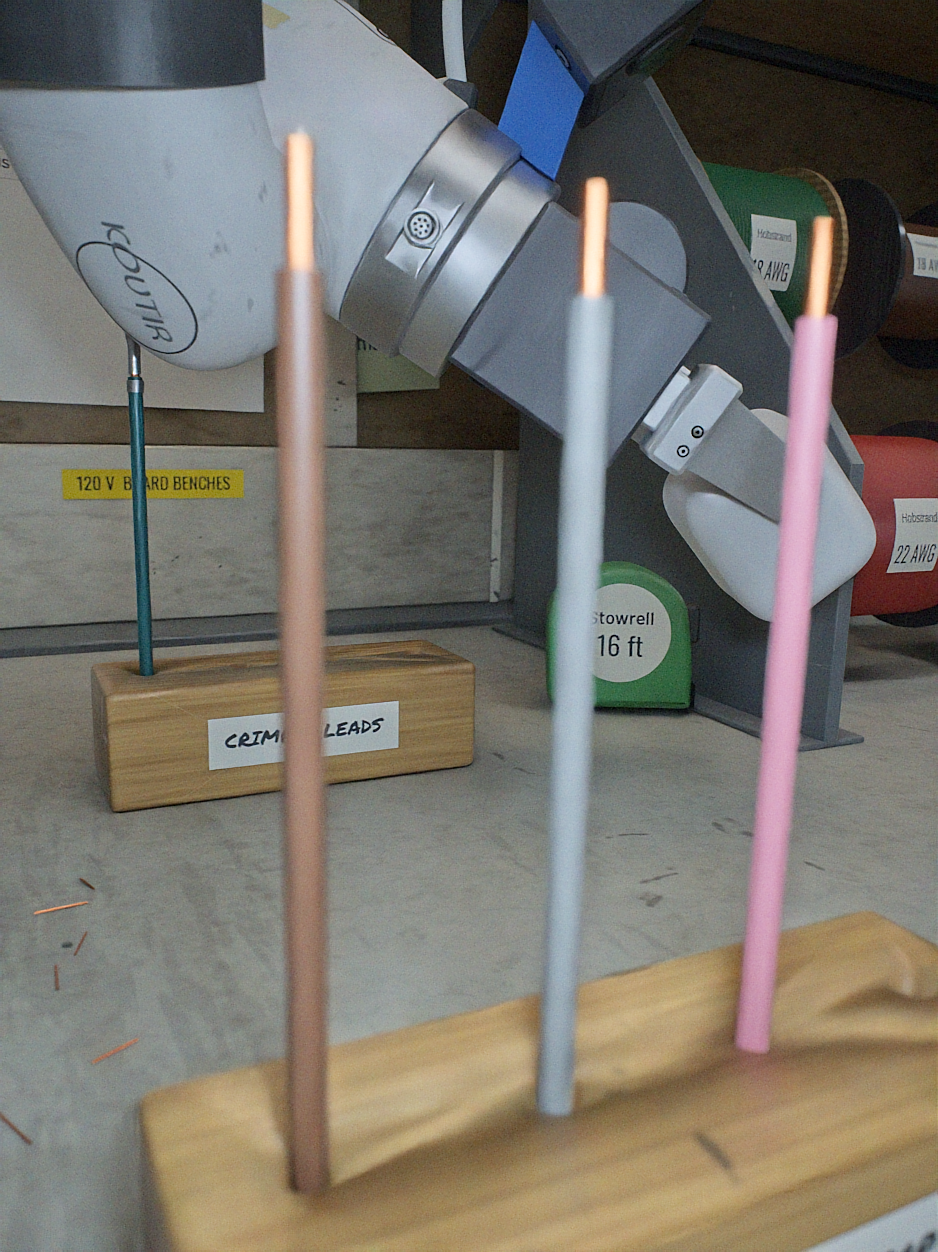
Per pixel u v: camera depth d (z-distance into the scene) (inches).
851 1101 5.28
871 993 6.33
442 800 14.10
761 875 5.59
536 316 11.20
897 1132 5.10
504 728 17.60
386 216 11.27
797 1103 5.26
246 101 9.35
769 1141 4.97
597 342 4.45
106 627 24.41
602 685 18.44
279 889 11.25
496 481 28.77
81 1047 8.29
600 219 4.38
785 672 5.35
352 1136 4.94
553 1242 4.31
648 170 20.10
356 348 27.32
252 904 10.88
